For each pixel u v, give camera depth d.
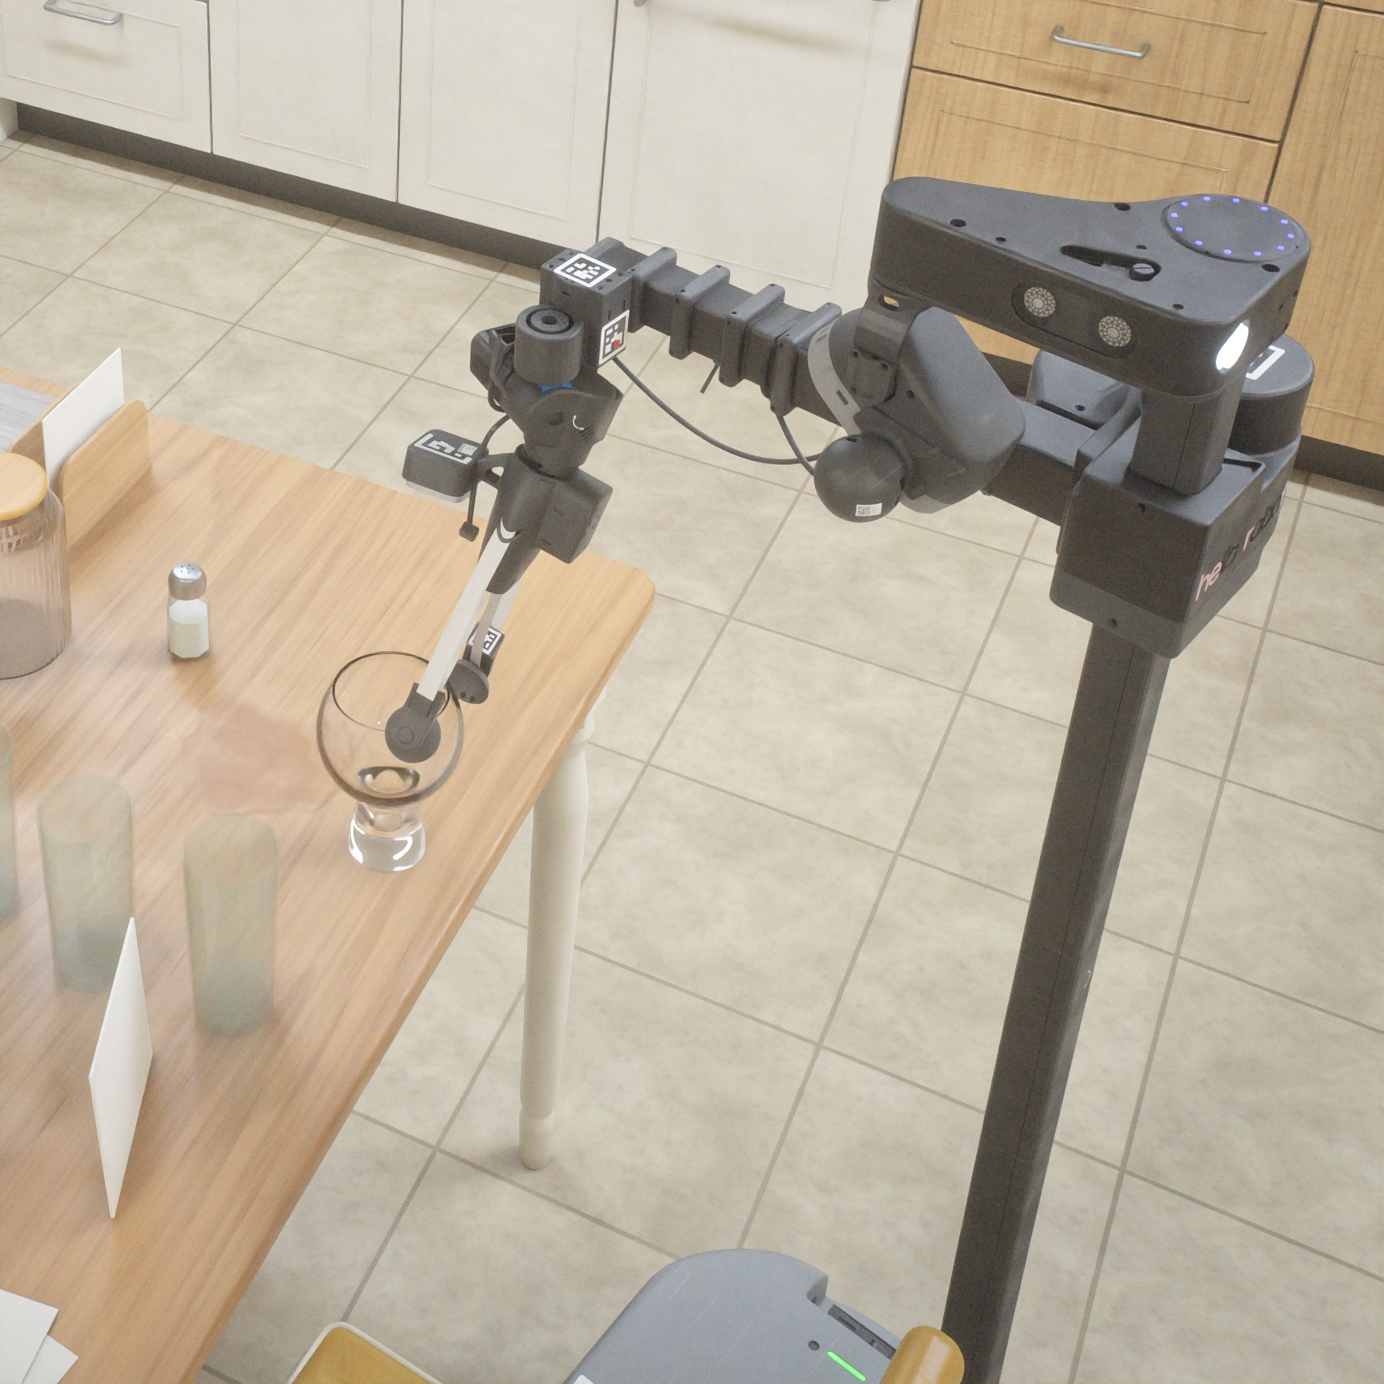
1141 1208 2.392
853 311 1.332
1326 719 2.976
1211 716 2.975
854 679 3.016
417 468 1.610
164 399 3.509
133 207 3.976
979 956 2.646
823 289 3.508
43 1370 1.423
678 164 3.515
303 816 1.791
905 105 3.314
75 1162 1.540
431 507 2.108
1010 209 1.250
